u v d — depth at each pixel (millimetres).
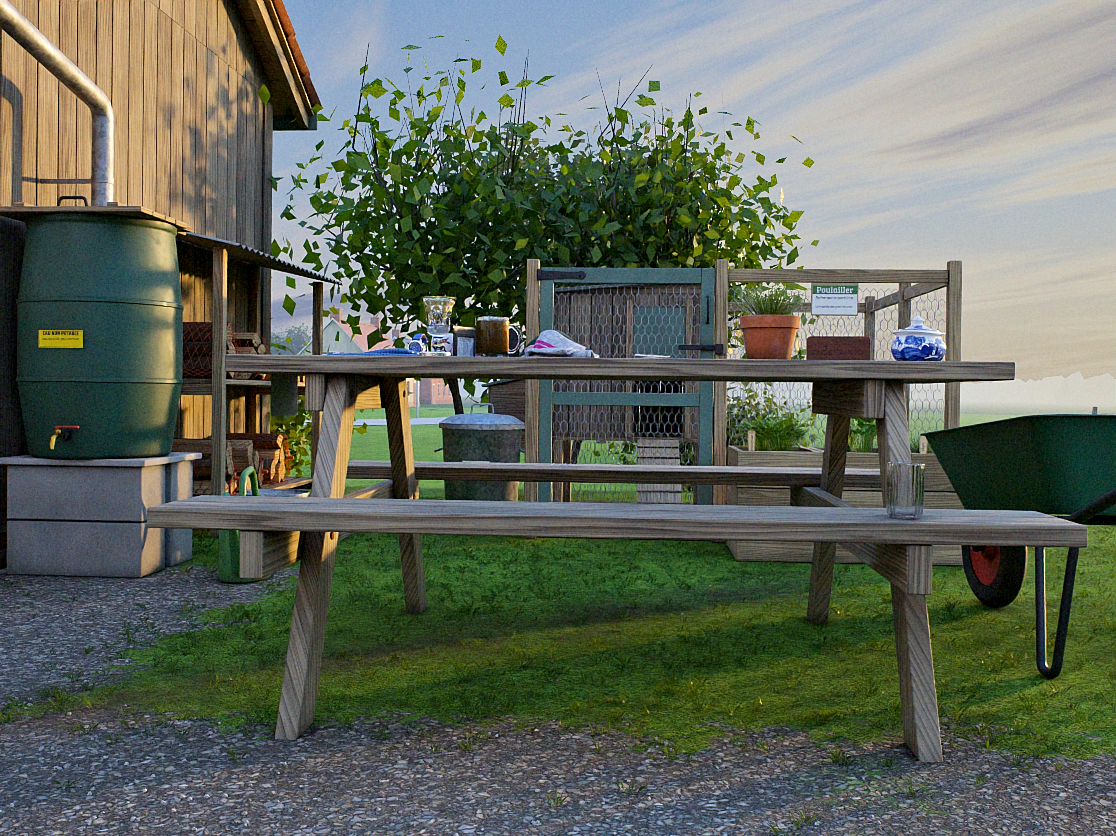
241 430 6377
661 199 7959
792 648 2887
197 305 5712
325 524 1993
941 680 2532
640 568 4191
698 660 2744
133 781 1846
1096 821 1718
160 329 3923
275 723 2181
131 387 3835
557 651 2823
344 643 2883
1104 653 2864
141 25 5018
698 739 2113
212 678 2515
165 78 5284
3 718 2154
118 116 4809
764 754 2028
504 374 2350
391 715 2245
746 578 3989
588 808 1752
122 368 3811
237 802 1759
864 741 2111
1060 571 4230
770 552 4389
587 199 8164
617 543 4857
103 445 3814
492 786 1846
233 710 2265
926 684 2056
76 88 3955
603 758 1996
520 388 6020
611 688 2473
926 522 1921
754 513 2037
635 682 2527
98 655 2716
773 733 2155
